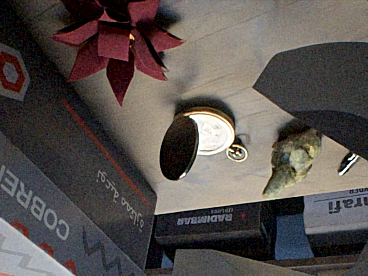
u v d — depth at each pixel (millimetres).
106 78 343
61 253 319
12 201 283
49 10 301
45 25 312
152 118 371
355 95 120
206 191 443
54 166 327
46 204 310
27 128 306
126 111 369
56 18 306
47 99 327
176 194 454
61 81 343
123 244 398
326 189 412
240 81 326
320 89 131
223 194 442
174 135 348
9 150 284
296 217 1944
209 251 156
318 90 132
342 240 1566
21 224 288
